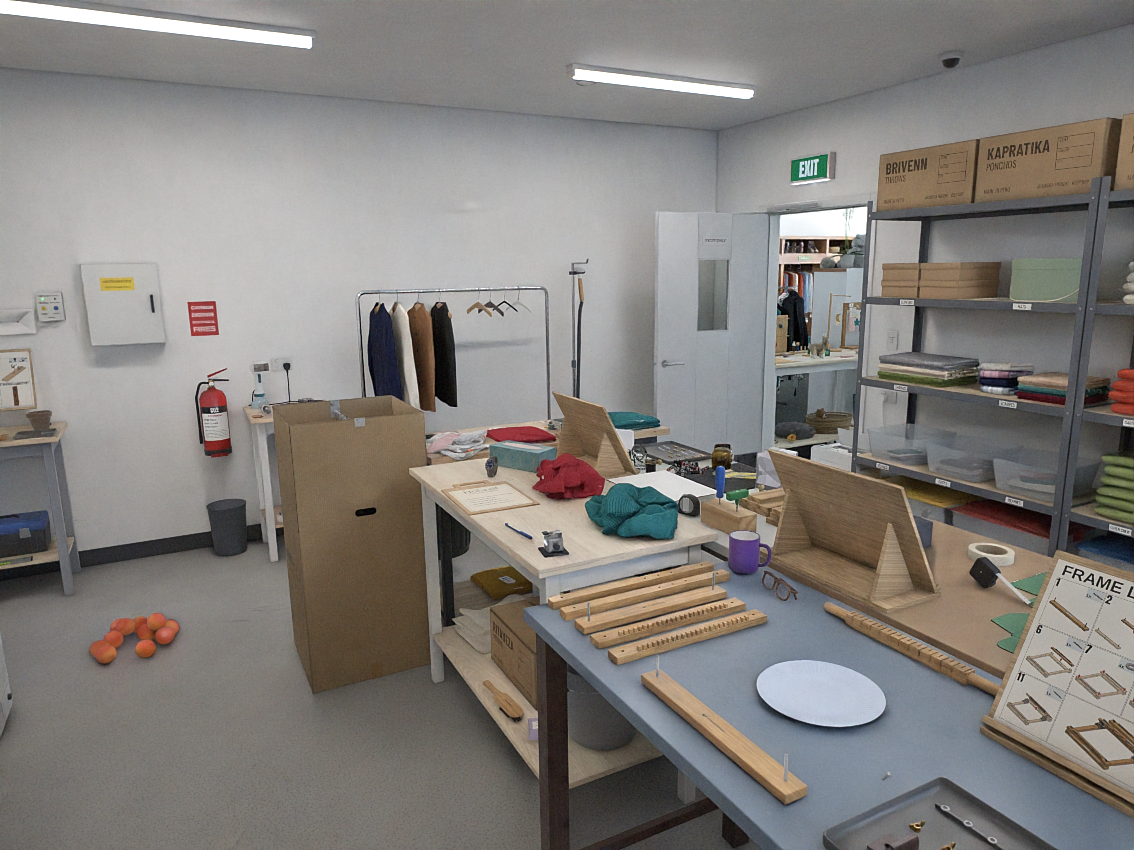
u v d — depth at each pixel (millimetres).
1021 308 3484
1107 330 3633
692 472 3060
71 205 4114
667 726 1358
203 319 4503
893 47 3740
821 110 5024
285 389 4787
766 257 5606
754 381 5755
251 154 4474
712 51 3767
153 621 3476
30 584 4196
